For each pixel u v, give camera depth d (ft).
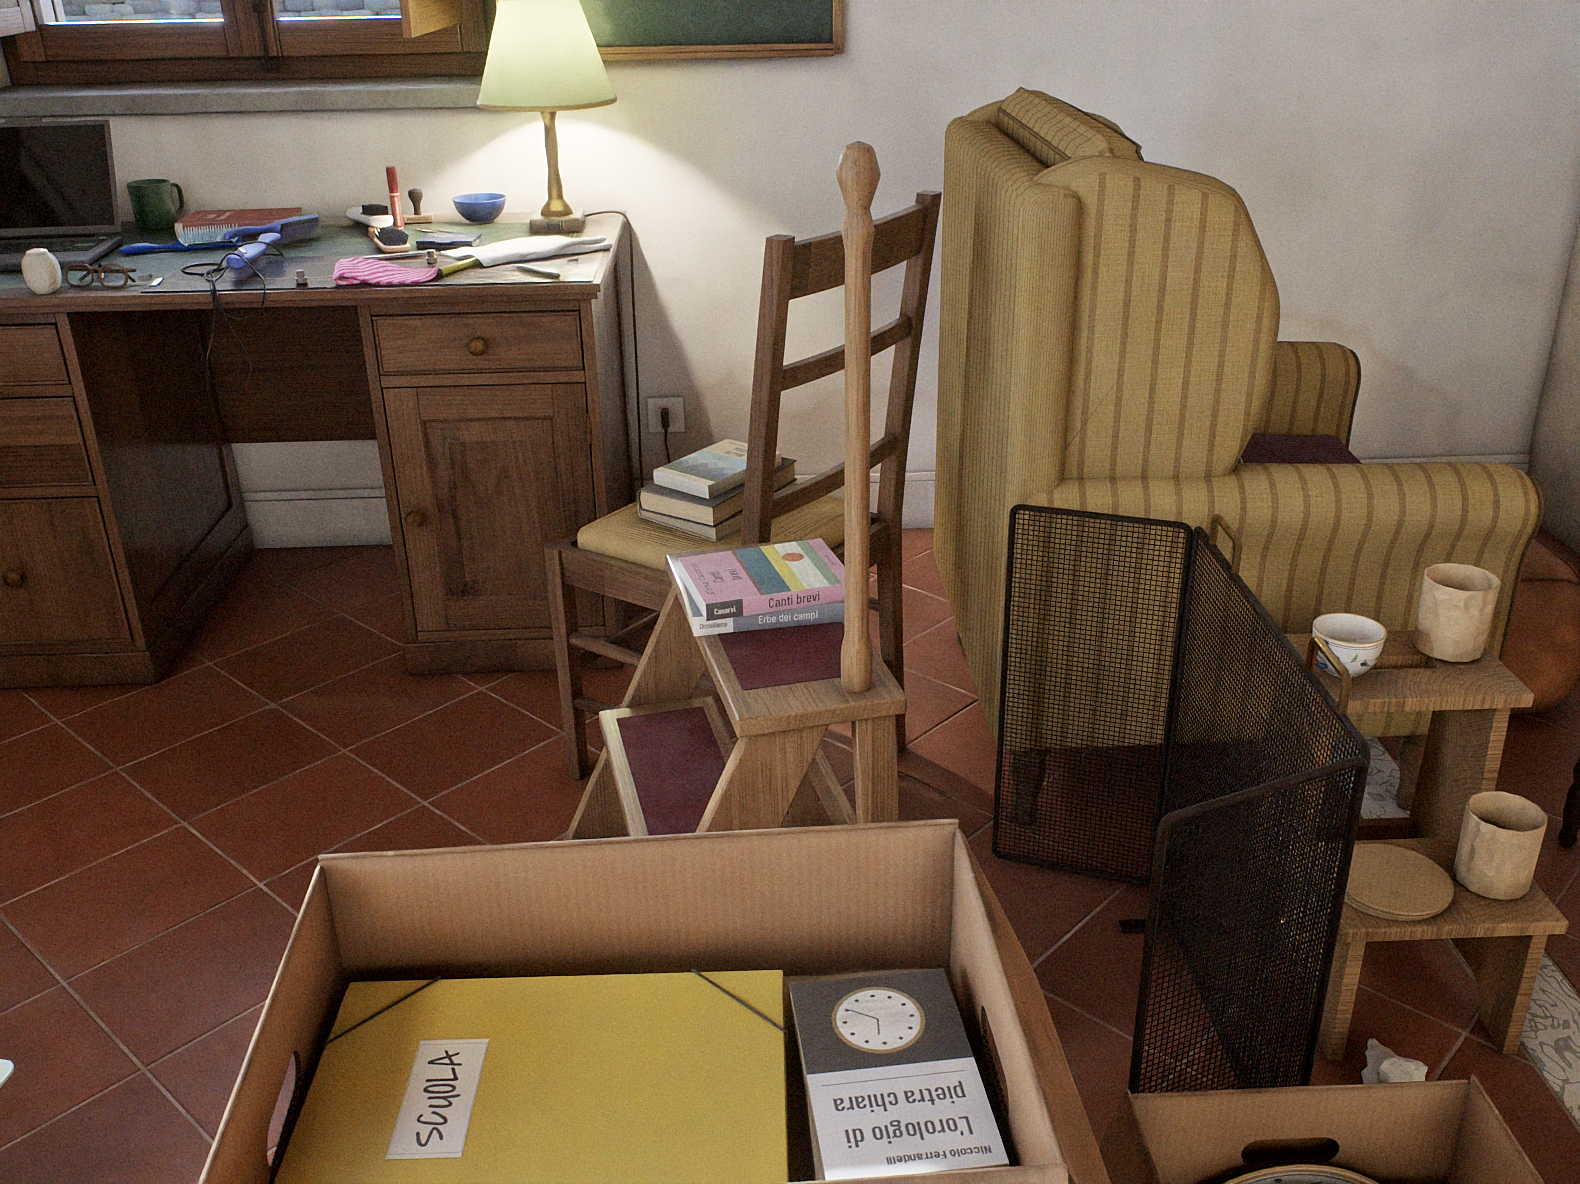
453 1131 3.164
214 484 10.378
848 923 3.804
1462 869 5.895
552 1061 3.354
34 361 8.257
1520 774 7.980
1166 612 6.934
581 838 6.421
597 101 8.966
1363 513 6.680
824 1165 3.030
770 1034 3.423
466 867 3.630
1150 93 9.988
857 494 4.653
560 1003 3.532
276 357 10.315
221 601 10.273
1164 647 7.012
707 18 9.622
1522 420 11.160
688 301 10.483
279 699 8.968
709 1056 3.360
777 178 10.131
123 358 8.922
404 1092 3.272
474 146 9.952
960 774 8.069
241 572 10.723
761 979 3.600
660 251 10.318
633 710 6.166
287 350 10.297
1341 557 6.842
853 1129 3.118
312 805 7.889
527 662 9.212
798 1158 3.248
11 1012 6.423
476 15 10.065
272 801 7.930
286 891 7.193
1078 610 6.904
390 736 8.541
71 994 6.534
